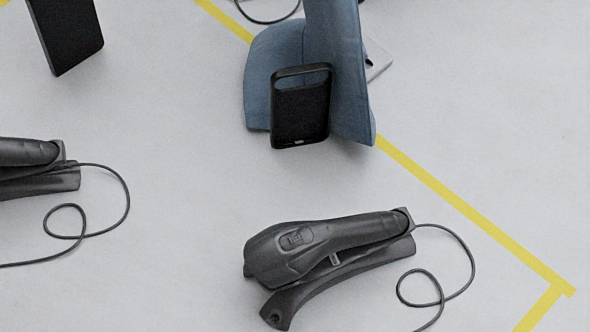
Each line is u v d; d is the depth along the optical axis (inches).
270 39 44.81
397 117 45.57
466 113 45.83
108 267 40.50
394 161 44.10
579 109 46.19
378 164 43.97
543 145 44.88
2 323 38.88
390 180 43.49
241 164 43.74
